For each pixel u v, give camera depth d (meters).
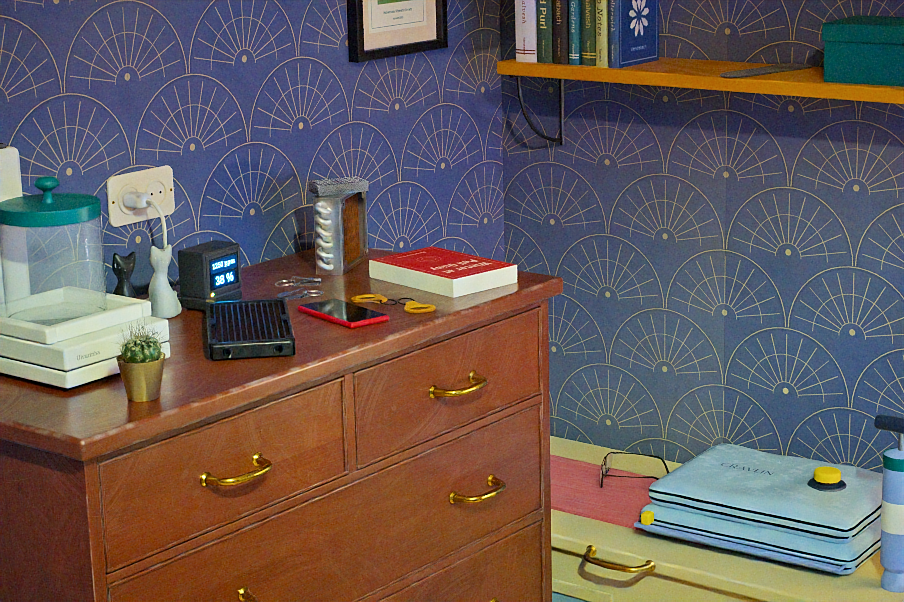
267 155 3.285
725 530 3.192
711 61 3.459
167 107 3.085
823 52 3.335
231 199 3.230
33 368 2.557
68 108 2.922
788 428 3.541
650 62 3.466
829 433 3.488
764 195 3.469
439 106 3.644
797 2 3.347
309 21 3.324
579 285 3.774
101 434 2.355
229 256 2.959
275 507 2.656
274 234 3.326
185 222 3.151
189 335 2.804
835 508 3.130
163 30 3.056
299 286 3.089
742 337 3.562
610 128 3.649
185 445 2.501
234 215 3.241
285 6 3.271
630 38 3.411
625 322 3.723
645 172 3.620
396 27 3.494
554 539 3.315
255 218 3.282
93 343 2.547
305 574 2.729
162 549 2.489
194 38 3.112
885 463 2.991
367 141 3.490
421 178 3.629
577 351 3.811
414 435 2.888
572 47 3.449
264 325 2.769
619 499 3.468
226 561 2.594
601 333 3.765
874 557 3.175
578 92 3.678
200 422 2.515
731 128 3.483
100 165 2.988
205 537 2.552
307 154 3.366
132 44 3.007
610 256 3.712
